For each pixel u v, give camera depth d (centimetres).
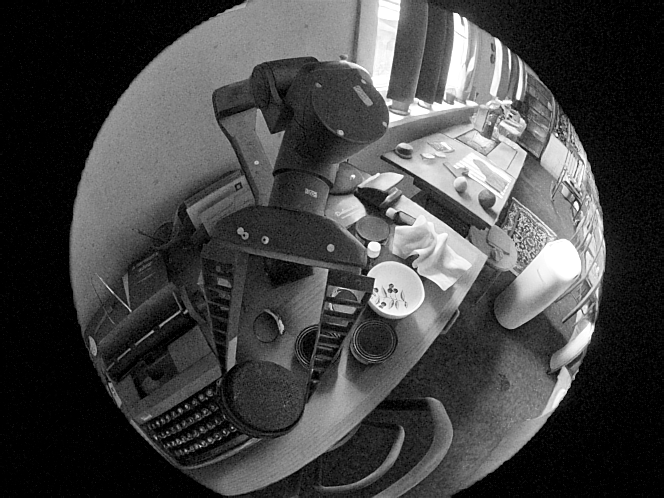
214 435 26.4
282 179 18.3
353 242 18.2
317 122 12.7
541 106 230.5
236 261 18.8
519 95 211.7
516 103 269.0
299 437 31.5
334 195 67.8
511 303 110.8
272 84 16.3
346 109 13.0
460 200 69.5
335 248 18.0
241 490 21.3
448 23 32.6
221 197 51.1
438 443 22.5
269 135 59.5
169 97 31.6
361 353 38.8
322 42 46.6
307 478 71.2
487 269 148.3
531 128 290.0
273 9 28.6
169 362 33.4
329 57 52.3
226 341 18.6
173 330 31.9
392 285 49.8
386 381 38.5
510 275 145.9
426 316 46.6
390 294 48.7
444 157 83.9
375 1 37.5
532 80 196.4
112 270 42.2
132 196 38.9
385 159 82.0
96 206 30.0
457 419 89.7
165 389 26.0
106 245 37.6
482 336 118.5
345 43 51.0
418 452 80.2
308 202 18.2
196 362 30.0
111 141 25.1
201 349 31.4
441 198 104.6
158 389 25.5
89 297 35.4
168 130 37.2
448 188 72.8
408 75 46.4
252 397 15.7
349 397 36.6
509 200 204.1
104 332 35.5
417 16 29.9
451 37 37.3
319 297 48.4
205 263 19.3
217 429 28.8
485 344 115.3
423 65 48.1
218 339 19.1
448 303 48.5
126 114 24.5
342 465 77.2
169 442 23.3
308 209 18.3
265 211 18.1
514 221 183.0
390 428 40.7
